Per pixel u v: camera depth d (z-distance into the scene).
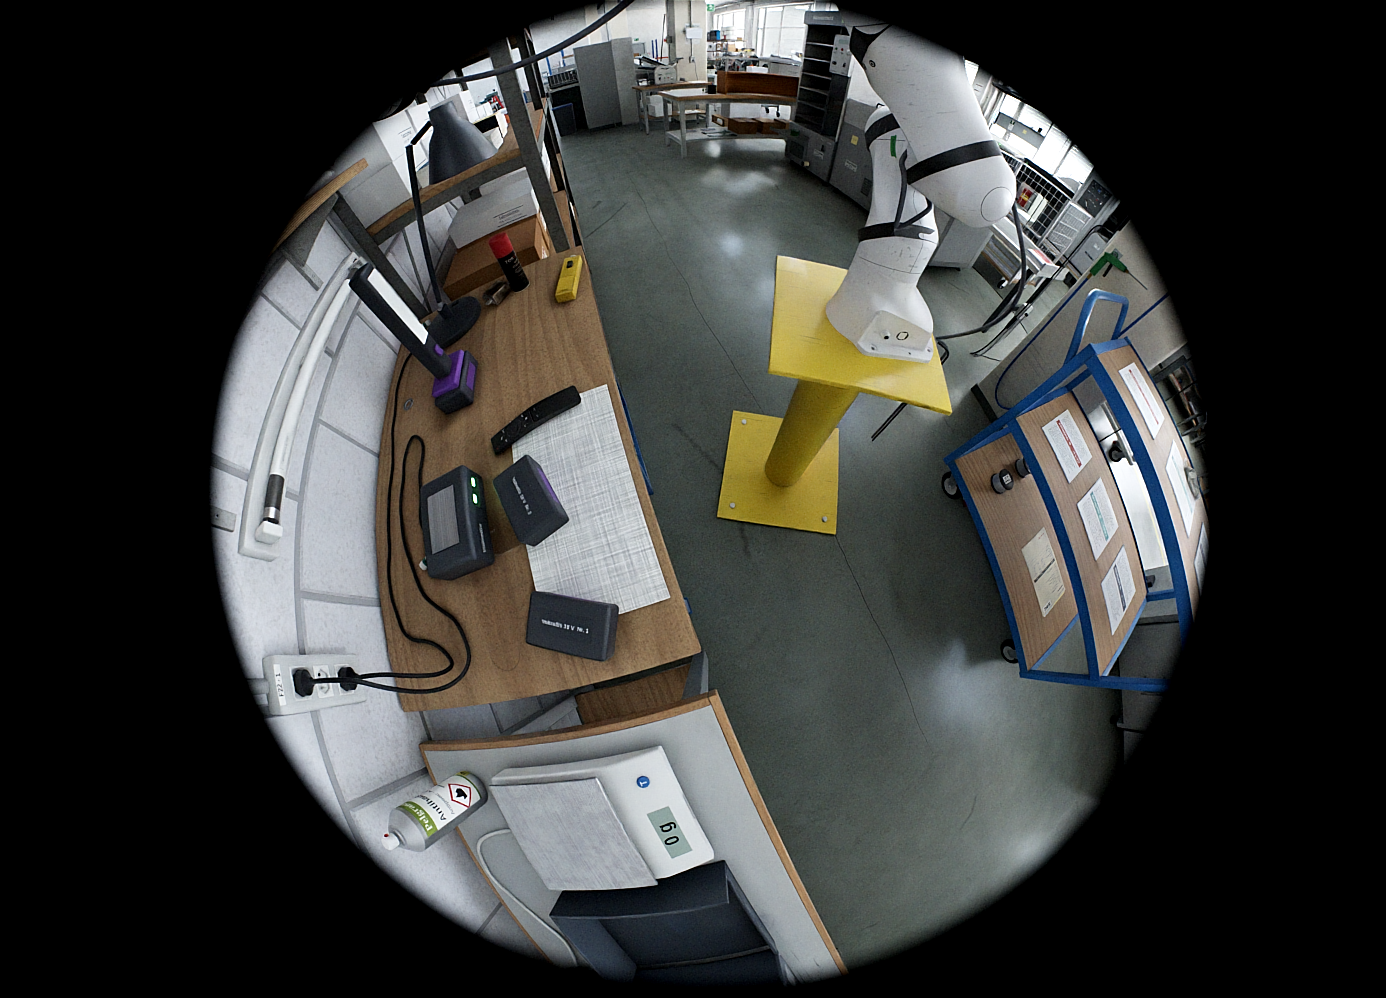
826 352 0.507
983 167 0.155
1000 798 0.763
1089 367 0.438
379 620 0.381
